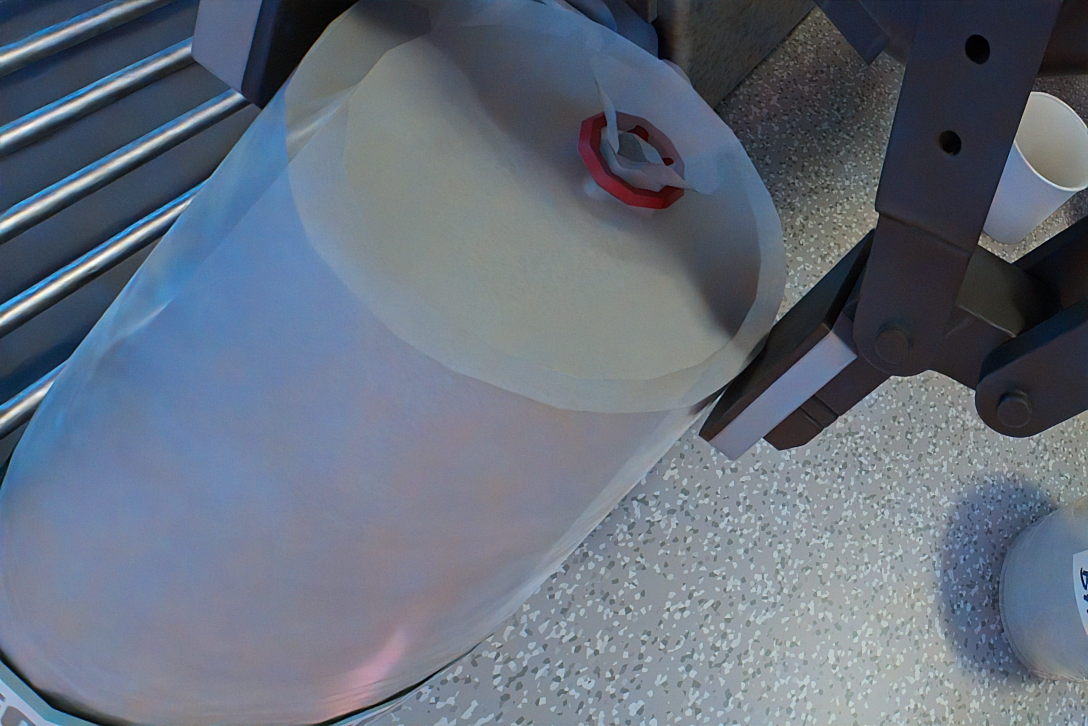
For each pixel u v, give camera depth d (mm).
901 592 340
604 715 258
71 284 161
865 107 468
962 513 376
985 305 85
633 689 266
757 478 325
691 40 294
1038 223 464
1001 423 86
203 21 66
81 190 169
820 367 85
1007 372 81
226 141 225
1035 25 53
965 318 83
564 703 254
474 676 244
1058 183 477
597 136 82
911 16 59
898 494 361
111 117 212
